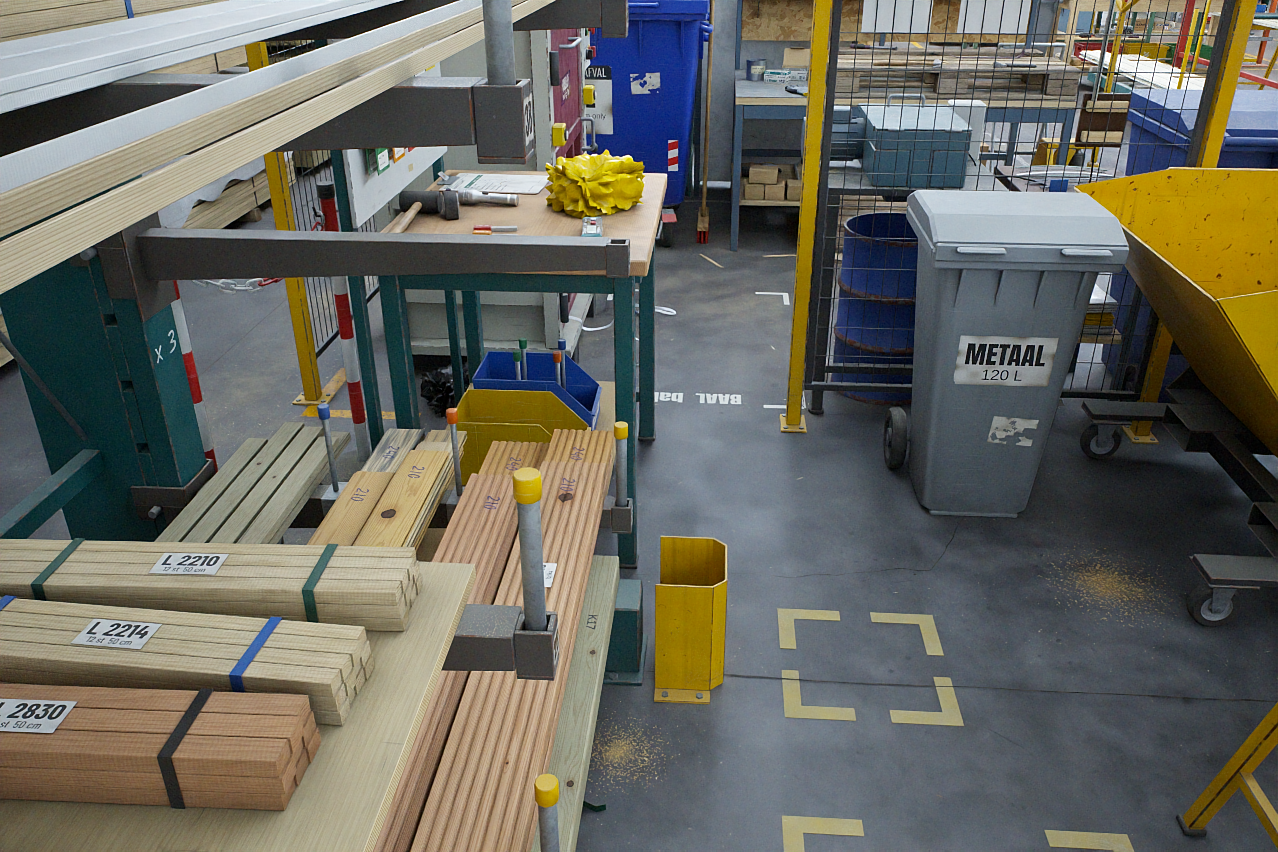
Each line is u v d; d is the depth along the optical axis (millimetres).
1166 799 2084
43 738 895
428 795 1461
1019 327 2721
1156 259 2495
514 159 911
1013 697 2353
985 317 2713
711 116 6207
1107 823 2029
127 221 490
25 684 957
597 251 1976
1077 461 3358
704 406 3726
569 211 2699
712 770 2152
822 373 3600
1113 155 7528
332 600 1105
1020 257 2572
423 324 3919
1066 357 2761
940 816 2044
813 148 3138
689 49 4951
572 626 1778
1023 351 2755
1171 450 3427
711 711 2310
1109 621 2604
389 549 1171
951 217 2640
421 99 885
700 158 6326
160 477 2248
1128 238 2693
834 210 3336
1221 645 2520
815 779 2130
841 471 3296
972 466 2954
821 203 3226
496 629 1160
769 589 2725
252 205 5890
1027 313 2699
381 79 849
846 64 5049
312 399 3742
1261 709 2318
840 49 5587
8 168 550
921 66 4988
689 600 2251
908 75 5618
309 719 947
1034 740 2231
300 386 3877
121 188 488
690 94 5083
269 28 1202
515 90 884
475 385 2993
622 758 2182
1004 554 2874
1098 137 3093
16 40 976
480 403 2936
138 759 879
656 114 5112
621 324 2488
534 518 1097
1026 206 2716
